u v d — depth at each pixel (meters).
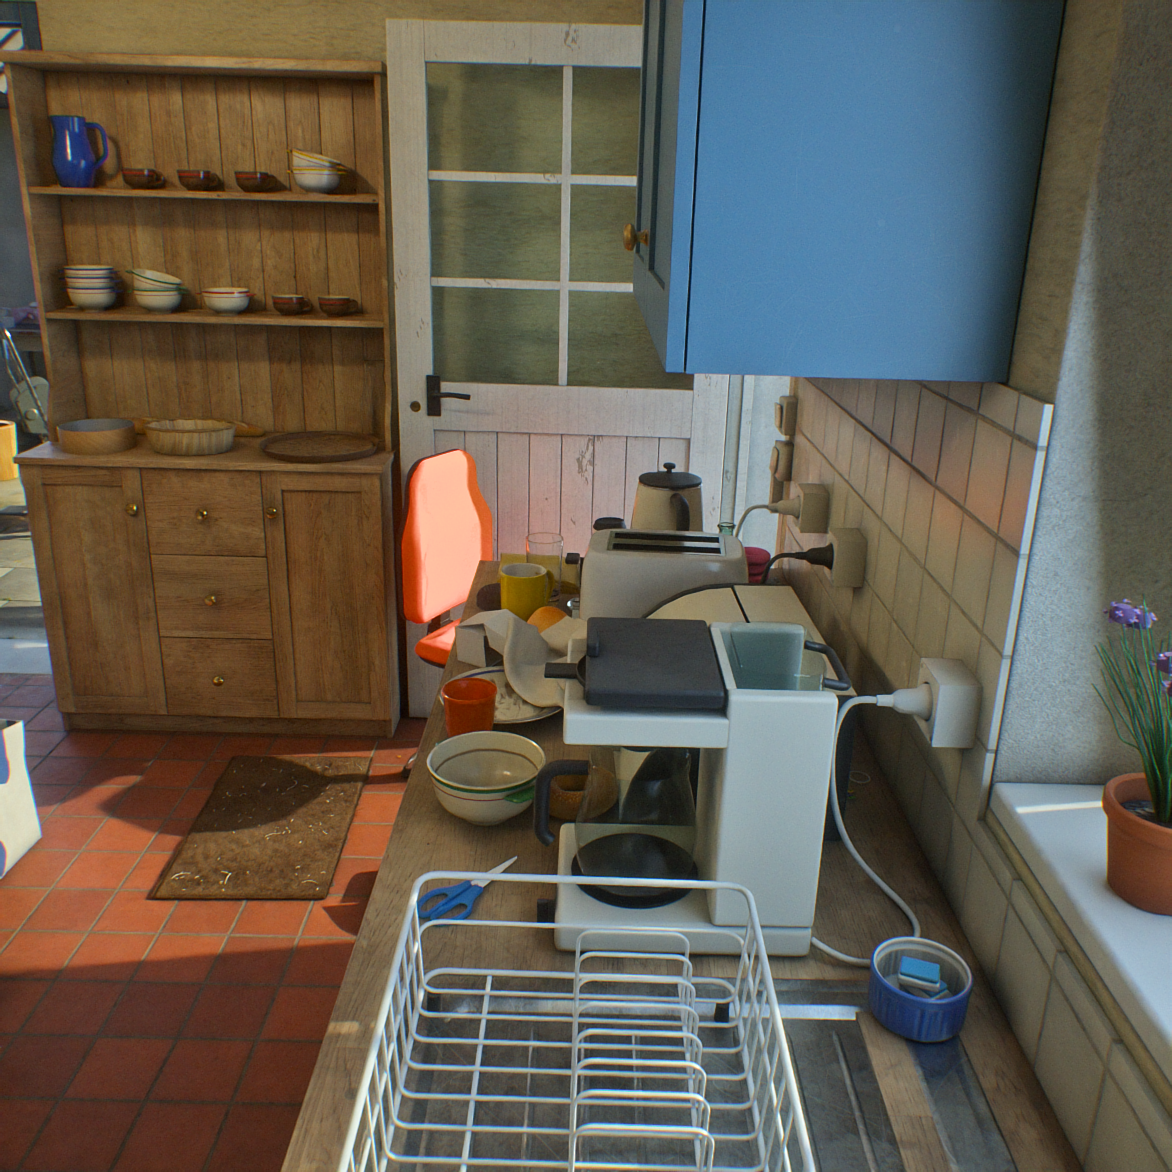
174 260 3.281
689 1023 0.898
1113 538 0.975
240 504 3.109
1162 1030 0.740
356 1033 0.947
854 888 1.169
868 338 1.025
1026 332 0.999
